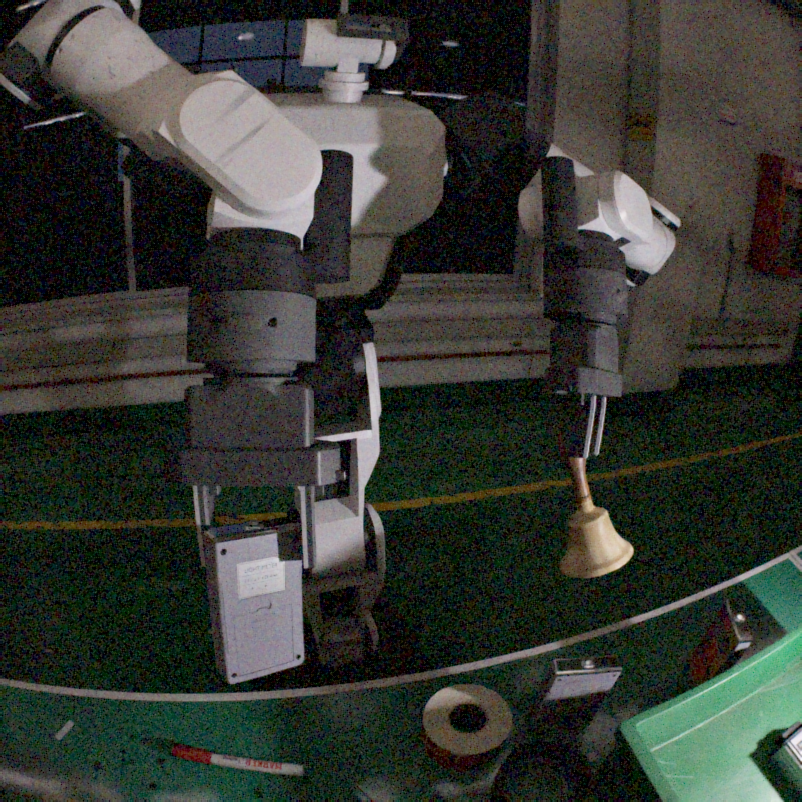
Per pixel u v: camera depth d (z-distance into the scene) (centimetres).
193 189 60.2
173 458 32.1
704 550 188.6
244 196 29.2
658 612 64.3
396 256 70.4
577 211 50.1
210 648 140.6
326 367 79.9
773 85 248.5
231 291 30.6
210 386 32.2
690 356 324.5
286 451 33.1
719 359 333.9
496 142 66.3
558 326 52.2
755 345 336.5
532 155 68.8
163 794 36.8
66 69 25.9
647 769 32.8
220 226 31.8
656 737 42.2
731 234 290.4
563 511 213.2
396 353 270.6
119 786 36.0
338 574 99.0
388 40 53.0
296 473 33.2
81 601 146.0
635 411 293.0
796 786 33.1
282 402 33.2
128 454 229.3
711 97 218.2
